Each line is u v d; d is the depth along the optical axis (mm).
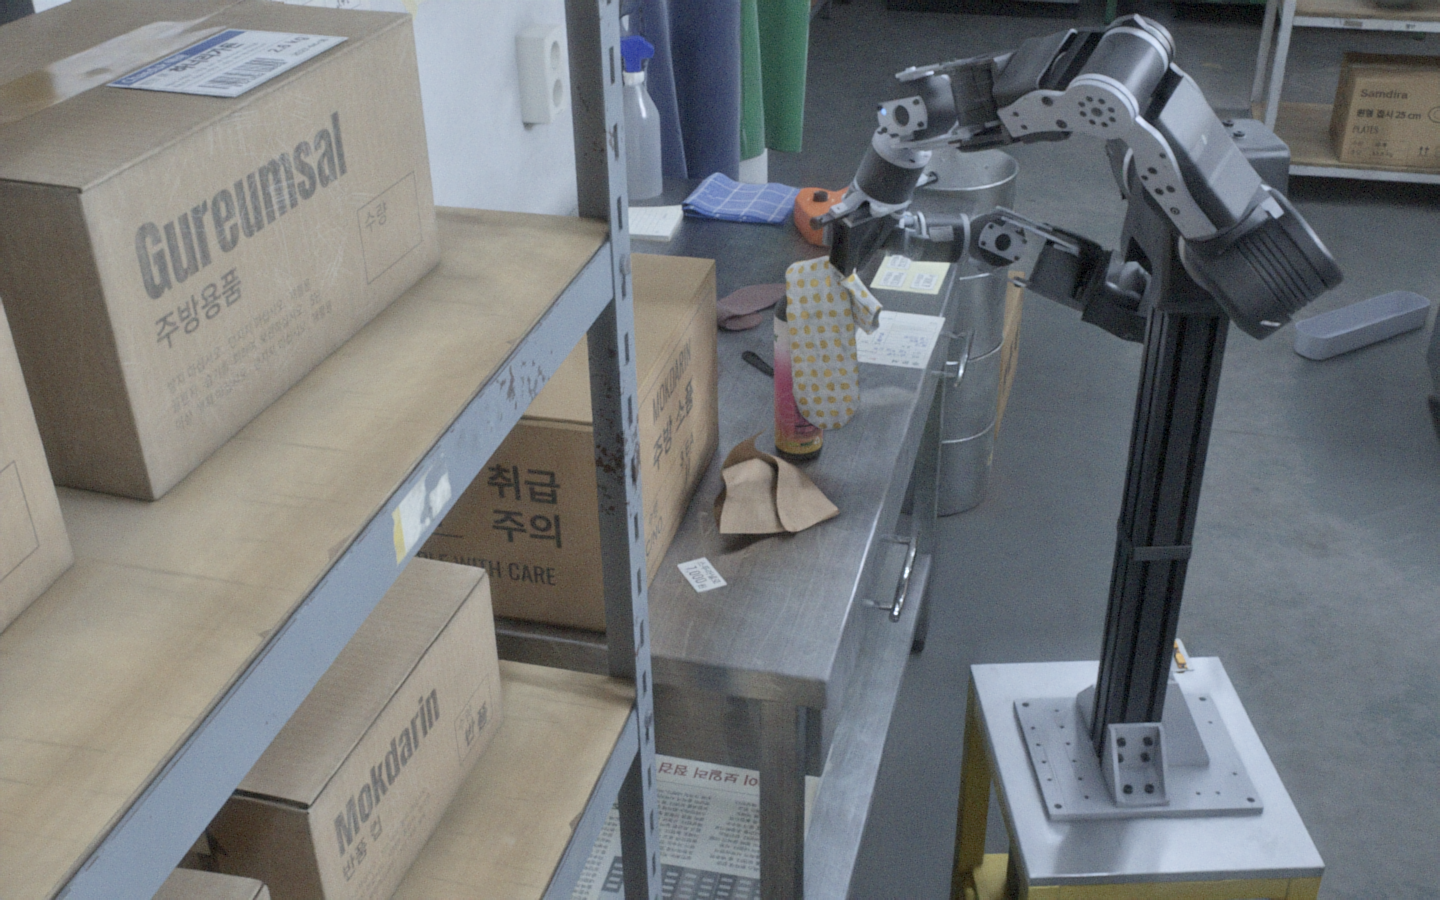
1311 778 2417
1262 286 1252
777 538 1522
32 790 549
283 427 780
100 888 527
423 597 1076
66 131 701
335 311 846
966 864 2072
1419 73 4373
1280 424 3403
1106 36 1213
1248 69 5760
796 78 3235
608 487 1135
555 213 2256
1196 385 1498
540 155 2169
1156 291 1413
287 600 648
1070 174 4813
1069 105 1209
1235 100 5435
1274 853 1646
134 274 678
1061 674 1917
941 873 2257
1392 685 2612
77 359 686
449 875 1043
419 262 932
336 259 839
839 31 6340
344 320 857
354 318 867
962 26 6371
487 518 1358
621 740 1165
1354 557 2947
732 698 1442
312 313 824
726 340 1915
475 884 1036
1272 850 1650
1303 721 2535
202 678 603
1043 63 1232
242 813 915
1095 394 3542
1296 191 4646
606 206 1018
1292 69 5749
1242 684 2622
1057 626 2774
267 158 763
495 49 1969
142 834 549
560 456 1304
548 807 1099
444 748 1076
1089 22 6388
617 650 1213
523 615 1405
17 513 631
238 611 641
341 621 682
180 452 729
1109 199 4618
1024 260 4228
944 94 1363
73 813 538
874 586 1706
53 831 531
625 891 1353
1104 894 1643
